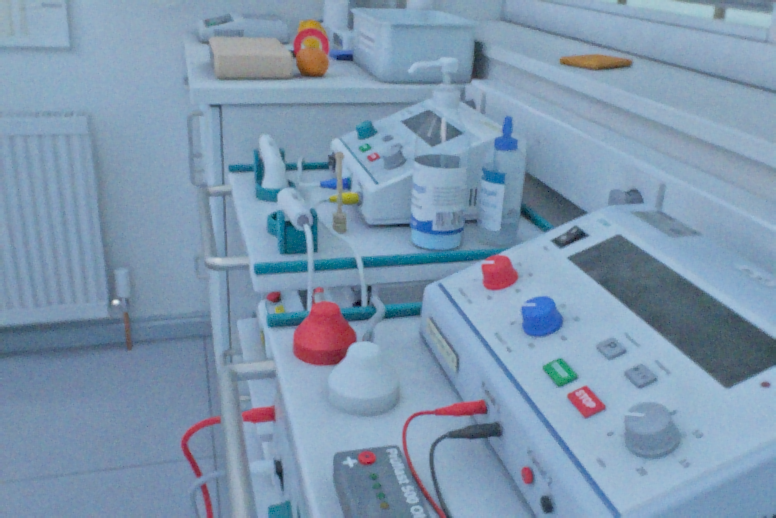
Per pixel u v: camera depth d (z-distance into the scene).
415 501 0.502
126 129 2.084
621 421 0.508
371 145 1.178
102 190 2.129
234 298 1.487
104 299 2.151
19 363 2.167
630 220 0.725
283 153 1.207
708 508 0.450
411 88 1.408
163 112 2.092
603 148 0.989
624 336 0.582
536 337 0.617
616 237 0.706
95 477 1.731
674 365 0.537
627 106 1.001
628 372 0.541
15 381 2.080
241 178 1.240
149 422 1.933
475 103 1.382
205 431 1.908
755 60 1.085
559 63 1.229
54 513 1.619
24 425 1.899
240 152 1.382
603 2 1.470
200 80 1.371
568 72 1.150
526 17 1.782
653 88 1.040
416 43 1.409
